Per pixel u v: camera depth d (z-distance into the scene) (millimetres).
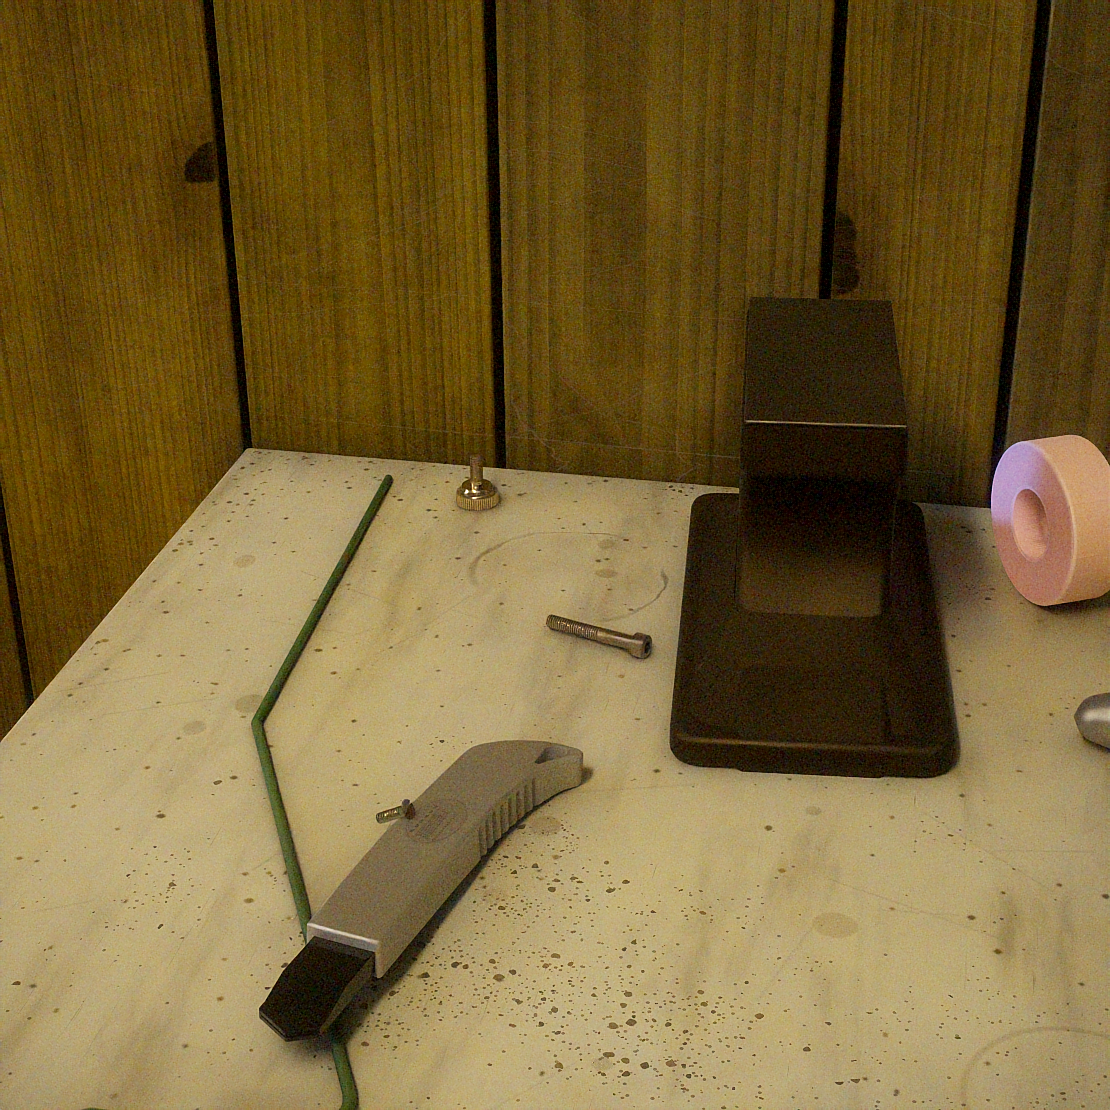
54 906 656
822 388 729
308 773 725
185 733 750
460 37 870
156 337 969
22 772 727
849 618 756
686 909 652
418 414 958
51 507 1028
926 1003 610
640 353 921
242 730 751
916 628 781
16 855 682
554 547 883
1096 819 695
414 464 963
